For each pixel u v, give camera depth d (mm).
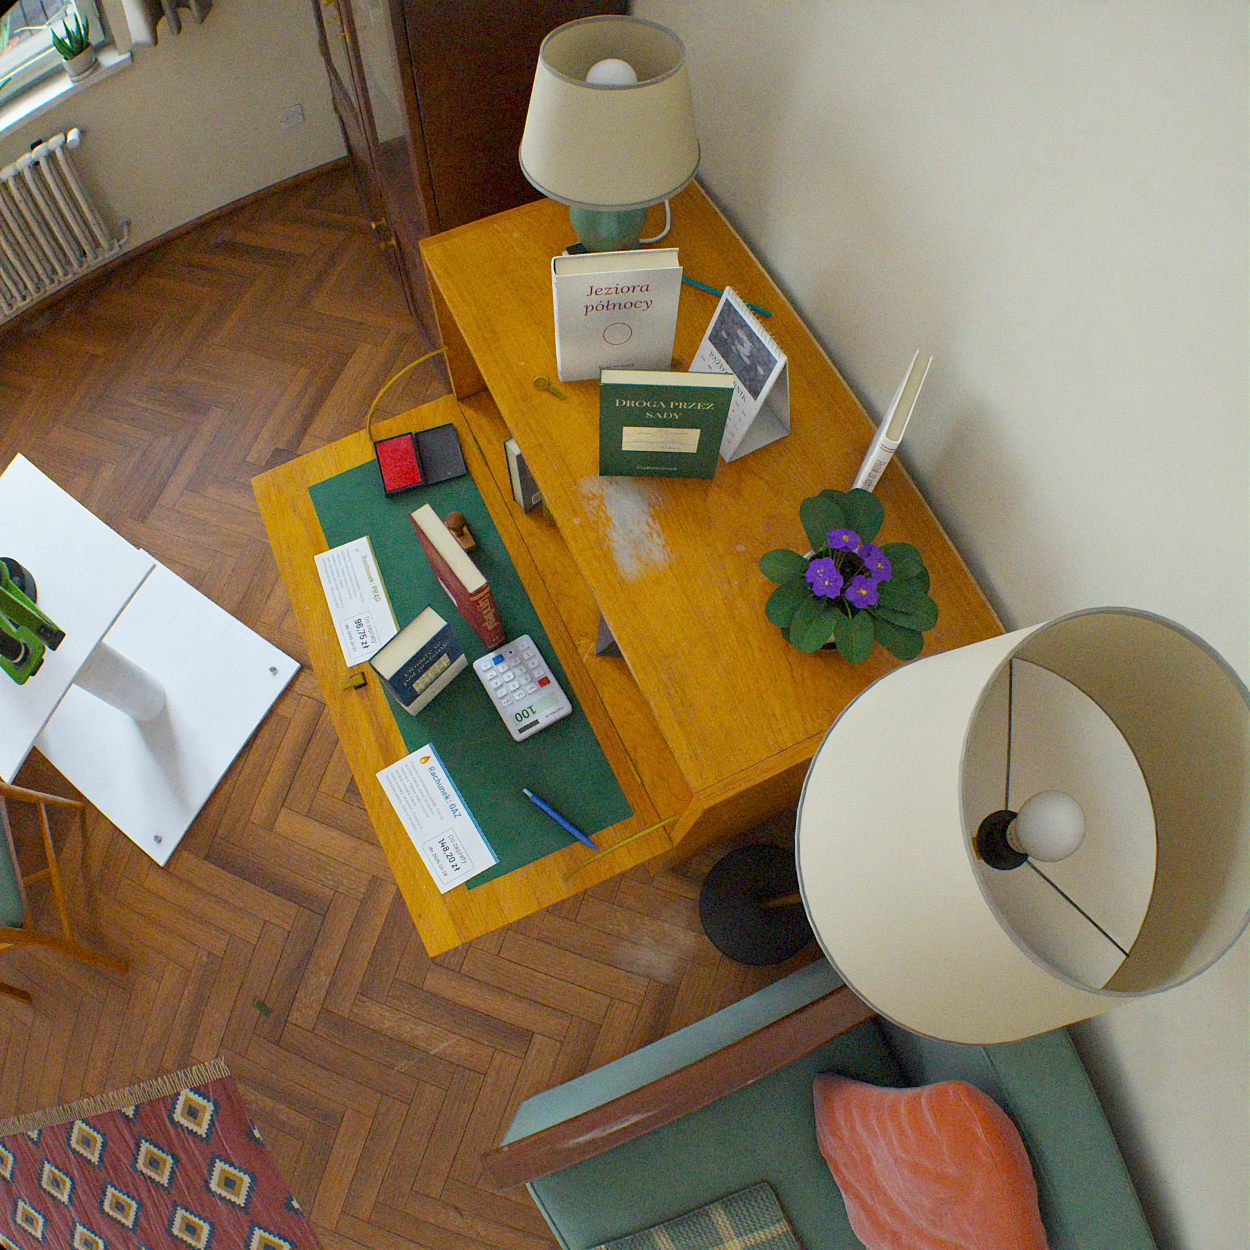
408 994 1896
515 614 1422
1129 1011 1062
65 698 2076
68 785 2011
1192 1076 932
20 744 1369
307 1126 1770
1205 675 614
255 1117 1766
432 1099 1814
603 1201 1376
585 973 1931
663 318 1017
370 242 2631
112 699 1883
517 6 1084
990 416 911
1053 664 820
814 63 876
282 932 1927
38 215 2136
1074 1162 1039
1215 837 648
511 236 1199
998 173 717
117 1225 1596
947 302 890
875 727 710
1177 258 573
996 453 930
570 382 1113
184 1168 1691
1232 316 547
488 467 1516
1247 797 595
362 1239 1676
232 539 2261
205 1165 1701
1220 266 534
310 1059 1828
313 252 2615
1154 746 765
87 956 1706
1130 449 729
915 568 925
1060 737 1028
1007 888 1315
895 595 911
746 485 1071
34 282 2349
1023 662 1047
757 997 1772
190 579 2218
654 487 1065
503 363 1120
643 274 939
